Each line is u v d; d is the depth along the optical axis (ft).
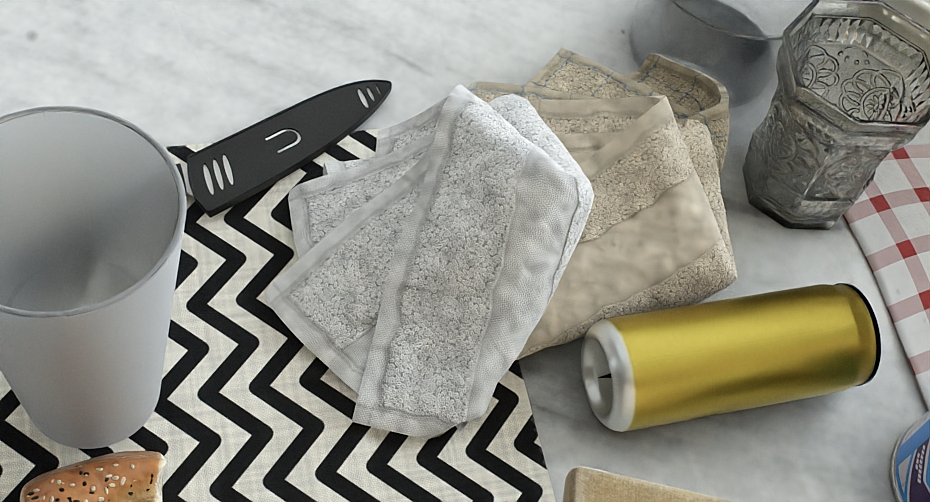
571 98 2.233
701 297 2.031
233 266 2.046
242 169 2.115
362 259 1.982
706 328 1.939
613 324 1.936
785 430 2.067
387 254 1.973
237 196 2.076
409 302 1.945
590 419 2.022
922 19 2.322
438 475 1.916
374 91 2.272
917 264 2.277
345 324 1.971
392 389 1.931
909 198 2.357
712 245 2.006
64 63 2.219
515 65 2.379
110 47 2.253
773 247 2.255
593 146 2.102
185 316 1.987
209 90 2.238
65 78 2.203
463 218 1.921
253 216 2.101
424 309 1.943
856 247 2.284
